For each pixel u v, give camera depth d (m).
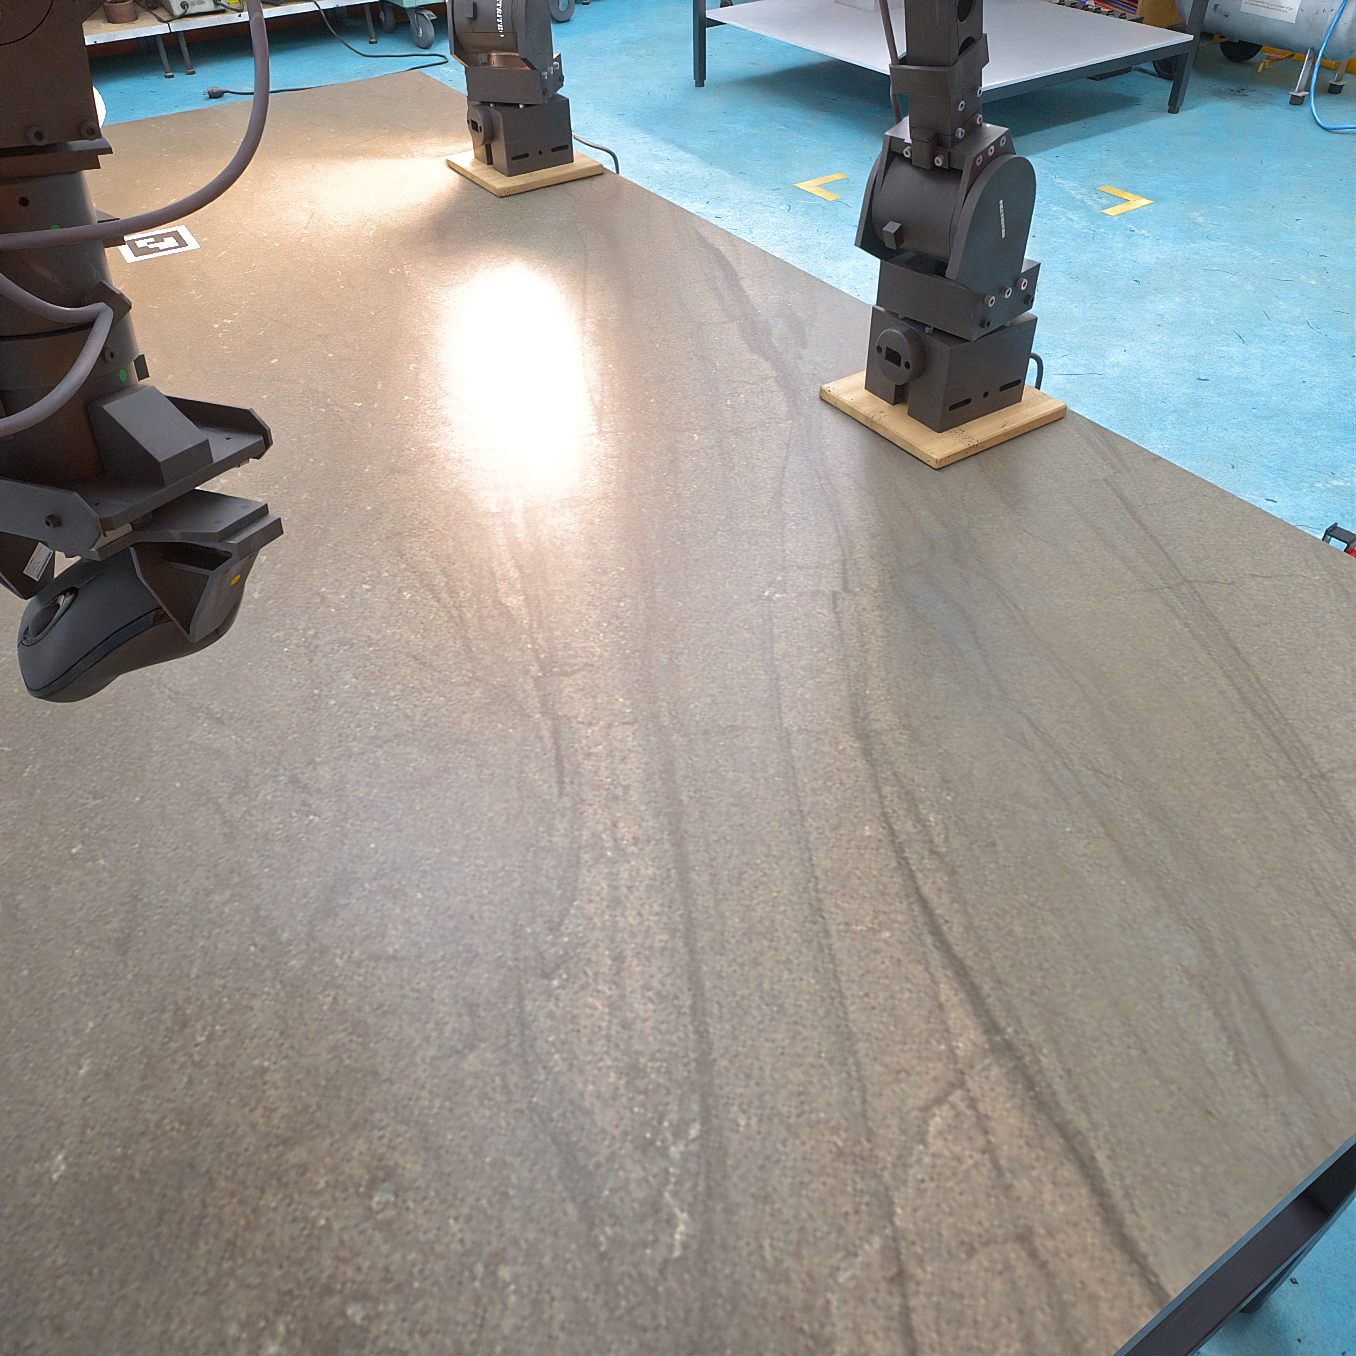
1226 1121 0.446
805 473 0.805
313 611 0.698
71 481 0.400
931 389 0.810
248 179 1.293
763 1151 0.441
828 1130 0.446
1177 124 3.607
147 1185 0.435
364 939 0.518
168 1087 0.465
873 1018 0.482
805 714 0.622
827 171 3.343
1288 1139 0.440
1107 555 0.725
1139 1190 0.427
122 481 0.401
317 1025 0.485
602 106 3.876
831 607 0.691
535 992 0.495
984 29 3.640
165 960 0.511
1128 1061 0.466
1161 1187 0.427
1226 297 2.644
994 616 0.682
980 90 0.688
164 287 1.071
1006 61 3.352
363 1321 0.398
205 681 0.652
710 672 0.649
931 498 0.778
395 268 1.094
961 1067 0.465
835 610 0.689
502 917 0.525
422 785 0.588
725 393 0.895
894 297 0.803
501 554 0.739
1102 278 2.737
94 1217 0.427
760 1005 0.488
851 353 0.942
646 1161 0.438
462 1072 0.468
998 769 0.588
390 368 0.938
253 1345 0.393
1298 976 0.494
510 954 0.510
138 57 4.495
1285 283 2.695
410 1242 0.418
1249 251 2.842
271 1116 0.455
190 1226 0.424
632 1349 0.390
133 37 4.096
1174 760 0.591
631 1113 0.453
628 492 0.791
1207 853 0.545
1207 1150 0.437
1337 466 2.093
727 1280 0.406
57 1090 0.465
